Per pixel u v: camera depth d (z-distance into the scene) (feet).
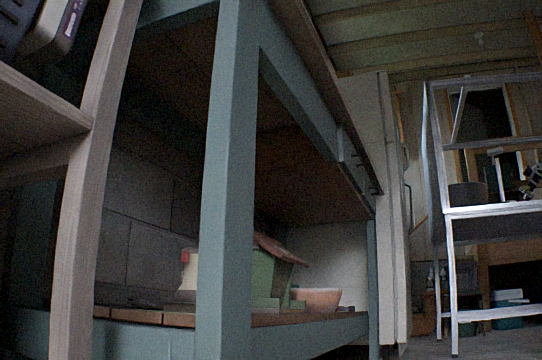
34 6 1.369
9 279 2.096
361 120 7.481
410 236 15.366
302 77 3.025
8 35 1.204
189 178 4.833
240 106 1.890
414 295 14.669
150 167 4.125
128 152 3.828
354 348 8.437
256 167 4.278
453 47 15.357
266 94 3.633
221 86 1.850
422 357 6.216
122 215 3.656
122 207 3.651
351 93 7.731
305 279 6.984
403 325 6.114
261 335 2.128
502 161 18.862
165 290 4.132
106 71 1.590
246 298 1.736
